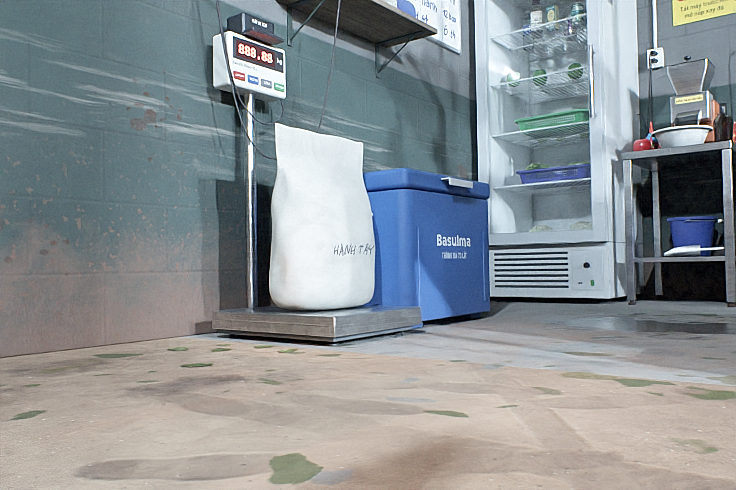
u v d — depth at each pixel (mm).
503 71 3345
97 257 1772
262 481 634
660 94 3489
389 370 1285
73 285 1716
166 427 857
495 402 973
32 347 1628
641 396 997
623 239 3236
